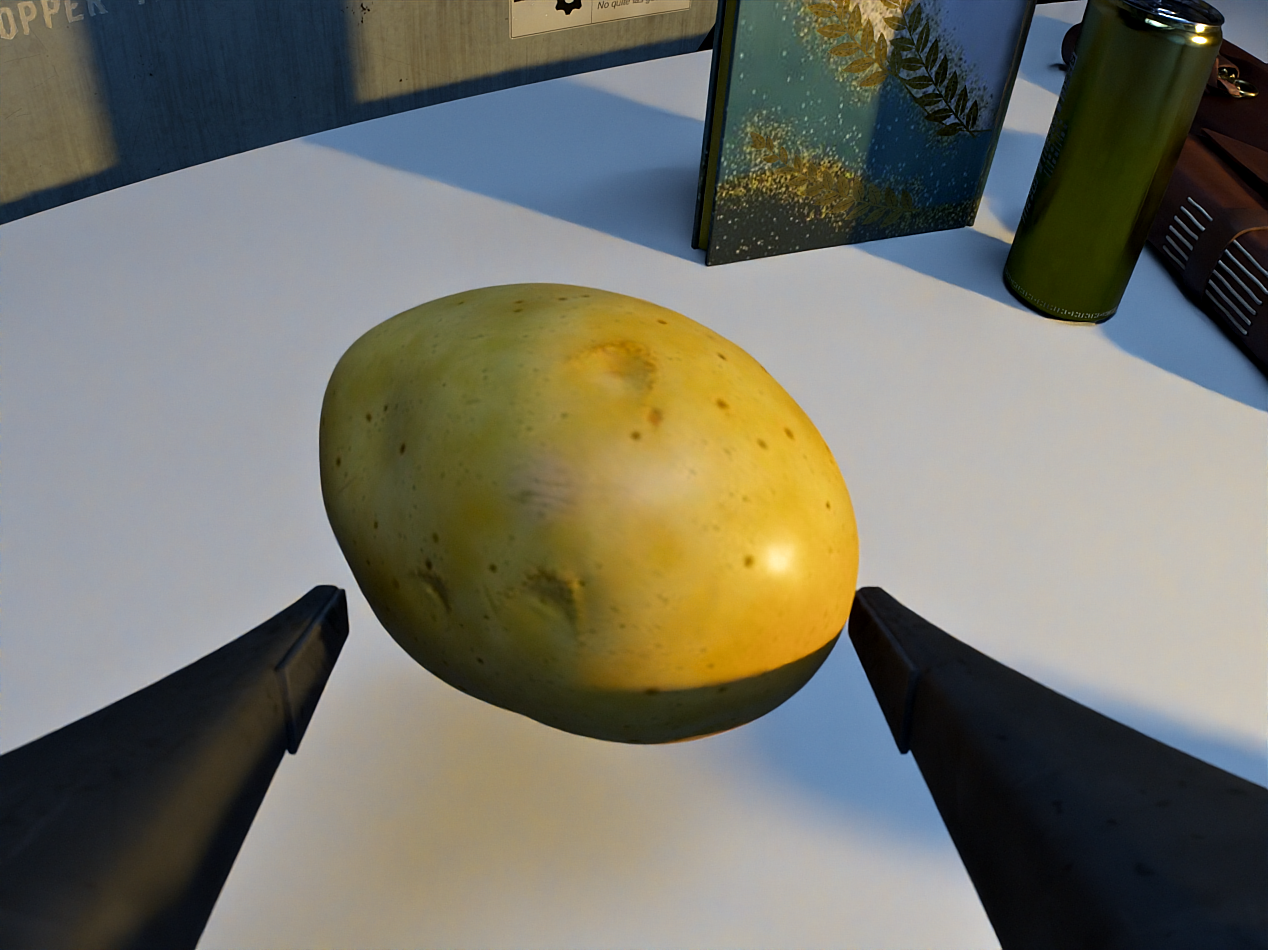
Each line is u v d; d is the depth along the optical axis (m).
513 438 0.116
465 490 0.117
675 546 0.111
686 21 0.749
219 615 0.271
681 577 0.111
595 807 0.239
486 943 0.213
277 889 0.217
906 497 0.321
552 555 0.112
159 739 0.093
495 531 0.115
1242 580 0.303
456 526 0.118
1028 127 0.545
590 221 0.432
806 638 0.120
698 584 0.111
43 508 0.295
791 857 0.232
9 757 0.087
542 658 0.117
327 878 0.220
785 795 0.244
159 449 0.317
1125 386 0.373
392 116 0.500
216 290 0.382
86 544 0.286
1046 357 0.383
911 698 0.117
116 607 0.270
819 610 0.120
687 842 0.233
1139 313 0.412
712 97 0.371
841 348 0.377
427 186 0.448
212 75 0.572
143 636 0.264
